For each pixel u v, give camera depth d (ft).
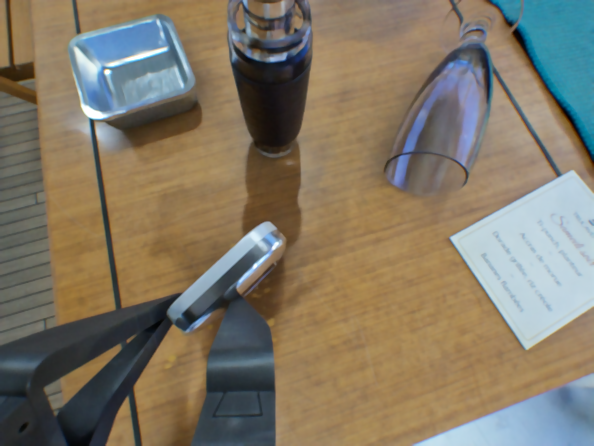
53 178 0.659
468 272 0.626
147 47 0.729
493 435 0.822
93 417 0.269
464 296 0.612
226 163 0.683
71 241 0.620
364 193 0.672
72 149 0.681
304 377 0.559
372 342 0.581
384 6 0.840
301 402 0.547
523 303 0.606
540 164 0.707
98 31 0.660
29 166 3.237
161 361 0.559
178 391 0.546
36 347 0.221
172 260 0.615
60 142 0.685
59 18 0.791
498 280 0.618
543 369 0.576
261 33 0.357
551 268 0.629
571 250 0.642
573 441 0.823
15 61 1.905
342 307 0.598
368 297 0.605
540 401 0.850
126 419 0.531
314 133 0.713
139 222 0.636
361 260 0.627
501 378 0.569
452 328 0.593
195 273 0.609
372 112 0.735
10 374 0.197
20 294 2.851
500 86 0.771
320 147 0.702
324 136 0.711
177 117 0.714
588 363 0.581
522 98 0.762
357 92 0.751
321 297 0.602
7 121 3.389
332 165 0.690
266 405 0.190
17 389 0.194
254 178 0.674
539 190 0.682
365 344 0.579
